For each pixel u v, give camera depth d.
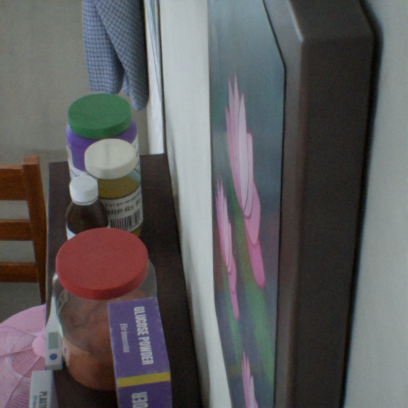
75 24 2.261
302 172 0.262
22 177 2.229
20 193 2.258
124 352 0.957
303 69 0.243
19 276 2.384
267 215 0.323
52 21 2.250
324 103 0.249
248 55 0.335
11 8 2.220
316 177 0.263
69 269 1.044
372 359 0.279
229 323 0.495
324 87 0.246
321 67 0.242
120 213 1.258
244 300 0.415
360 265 0.284
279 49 0.273
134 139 1.323
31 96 2.365
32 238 2.312
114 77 2.001
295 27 0.246
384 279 0.258
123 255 1.059
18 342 1.928
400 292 0.244
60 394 1.112
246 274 0.399
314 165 0.260
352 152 0.259
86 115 1.305
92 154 1.239
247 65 0.340
